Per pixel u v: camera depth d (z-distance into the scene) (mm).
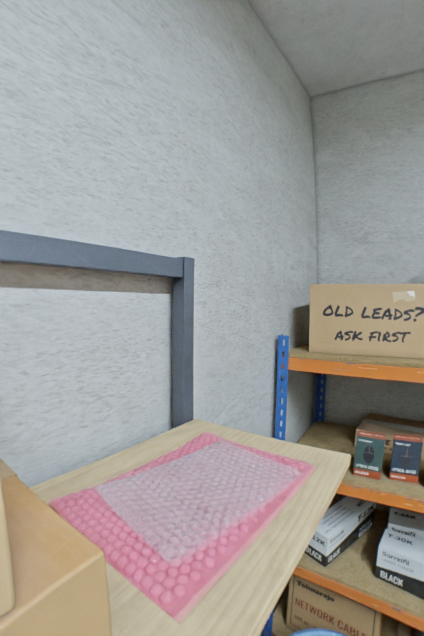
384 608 775
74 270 435
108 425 484
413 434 1005
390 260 1236
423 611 730
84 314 450
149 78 535
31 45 347
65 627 96
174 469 391
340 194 1351
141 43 510
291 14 920
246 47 861
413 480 811
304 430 1320
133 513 288
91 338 461
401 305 864
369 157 1270
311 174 1371
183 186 634
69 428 424
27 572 98
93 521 269
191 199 657
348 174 1327
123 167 501
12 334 359
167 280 601
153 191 563
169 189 599
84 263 405
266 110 975
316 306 995
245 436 518
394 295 875
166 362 601
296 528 280
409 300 853
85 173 441
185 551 240
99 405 471
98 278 470
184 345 576
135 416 533
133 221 526
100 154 460
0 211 340
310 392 1367
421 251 1164
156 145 563
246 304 861
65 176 413
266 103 976
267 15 930
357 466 888
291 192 1149
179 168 621
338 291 960
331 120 1360
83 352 449
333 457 431
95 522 269
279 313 1052
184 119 628
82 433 442
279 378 993
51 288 405
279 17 936
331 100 1354
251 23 892
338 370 890
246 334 863
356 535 1031
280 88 1087
